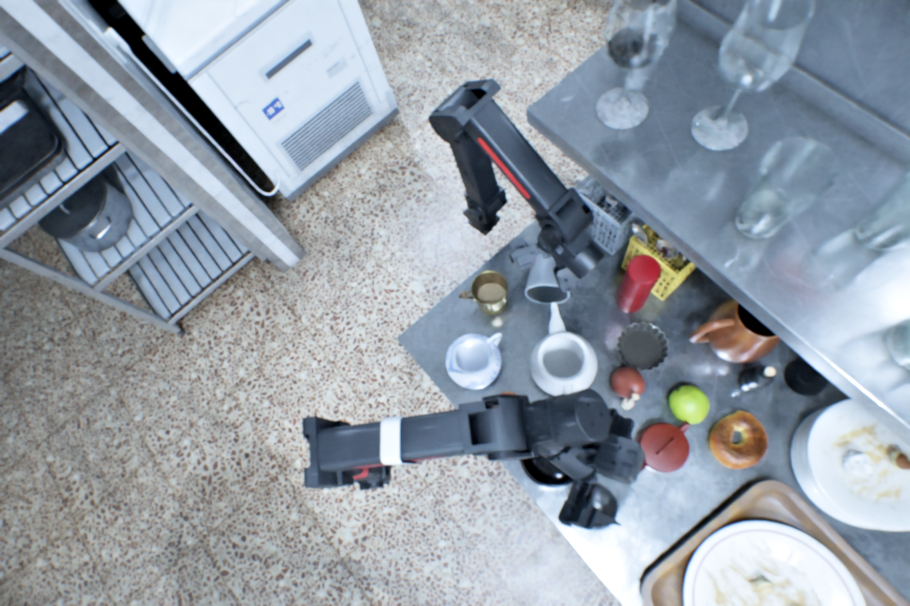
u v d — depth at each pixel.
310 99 2.002
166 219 1.823
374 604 1.844
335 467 0.661
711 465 0.994
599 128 0.723
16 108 1.538
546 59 2.368
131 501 2.116
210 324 2.285
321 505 1.976
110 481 2.157
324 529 1.948
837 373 0.589
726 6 0.690
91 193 1.728
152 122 1.423
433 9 2.571
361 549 1.905
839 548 0.890
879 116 0.627
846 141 0.656
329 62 1.934
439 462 1.944
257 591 1.927
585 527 0.674
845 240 0.622
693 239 0.655
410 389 2.043
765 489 0.933
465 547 1.845
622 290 0.987
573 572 1.762
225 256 2.203
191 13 1.633
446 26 2.525
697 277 1.100
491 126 0.812
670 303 1.095
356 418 2.048
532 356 1.061
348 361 2.121
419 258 2.195
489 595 1.787
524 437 0.627
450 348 1.110
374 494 1.953
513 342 1.131
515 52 2.409
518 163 0.826
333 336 2.164
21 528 2.168
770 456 0.981
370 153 2.390
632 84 0.733
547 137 0.760
